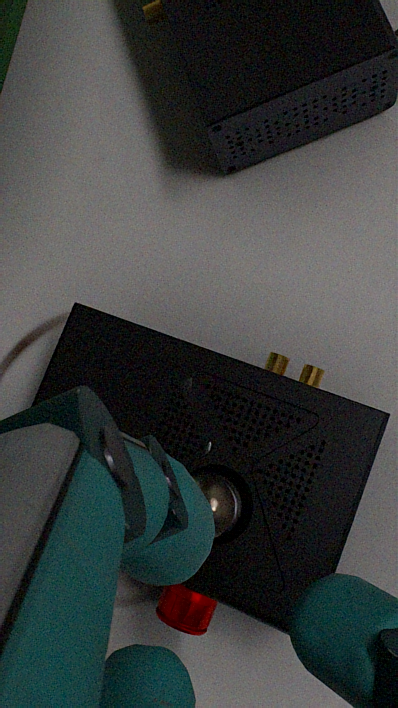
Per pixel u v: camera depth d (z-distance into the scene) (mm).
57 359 235
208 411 220
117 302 282
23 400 282
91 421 67
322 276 264
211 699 240
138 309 279
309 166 275
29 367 285
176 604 216
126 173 294
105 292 284
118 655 125
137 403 225
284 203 274
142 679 119
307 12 242
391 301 255
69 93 310
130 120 299
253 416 216
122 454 73
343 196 269
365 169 269
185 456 218
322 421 210
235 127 247
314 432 210
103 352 232
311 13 241
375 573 237
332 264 264
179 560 112
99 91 306
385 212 263
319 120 260
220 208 280
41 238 297
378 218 263
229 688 240
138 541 86
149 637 250
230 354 266
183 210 284
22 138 310
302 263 267
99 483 59
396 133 269
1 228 303
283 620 200
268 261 270
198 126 290
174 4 256
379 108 266
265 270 270
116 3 314
